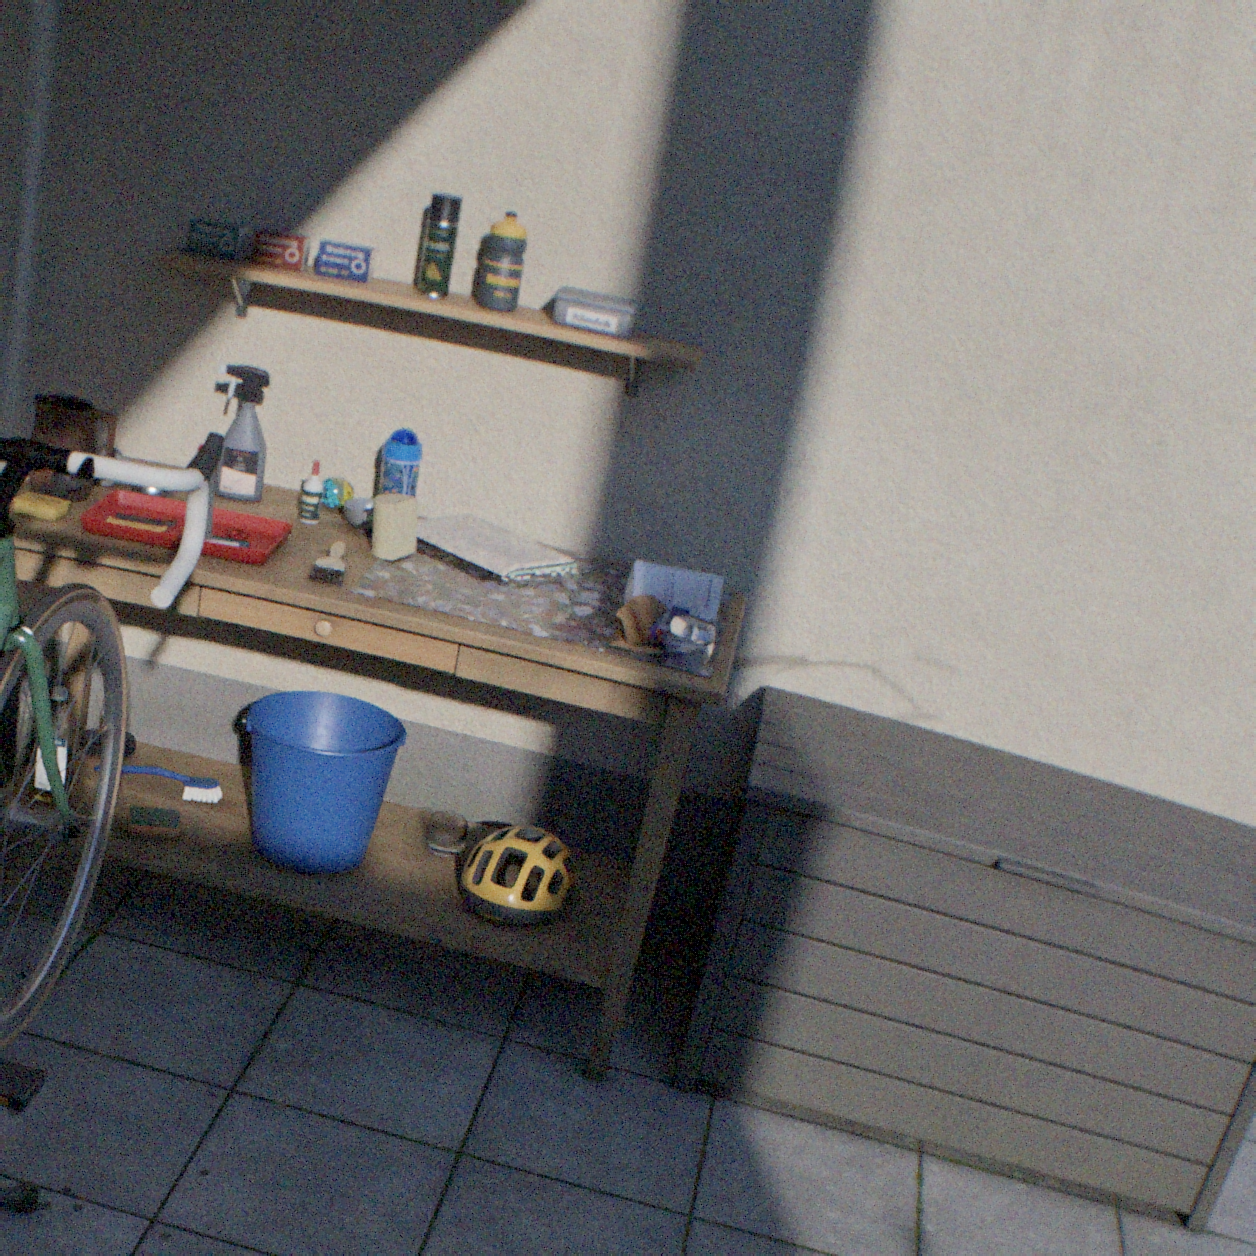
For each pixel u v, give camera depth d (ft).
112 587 10.926
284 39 10.829
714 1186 10.699
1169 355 10.089
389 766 11.614
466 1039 11.711
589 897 12.040
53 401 11.301
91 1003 11.552
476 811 12.974
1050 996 10.478
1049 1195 11.008
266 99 11.054
